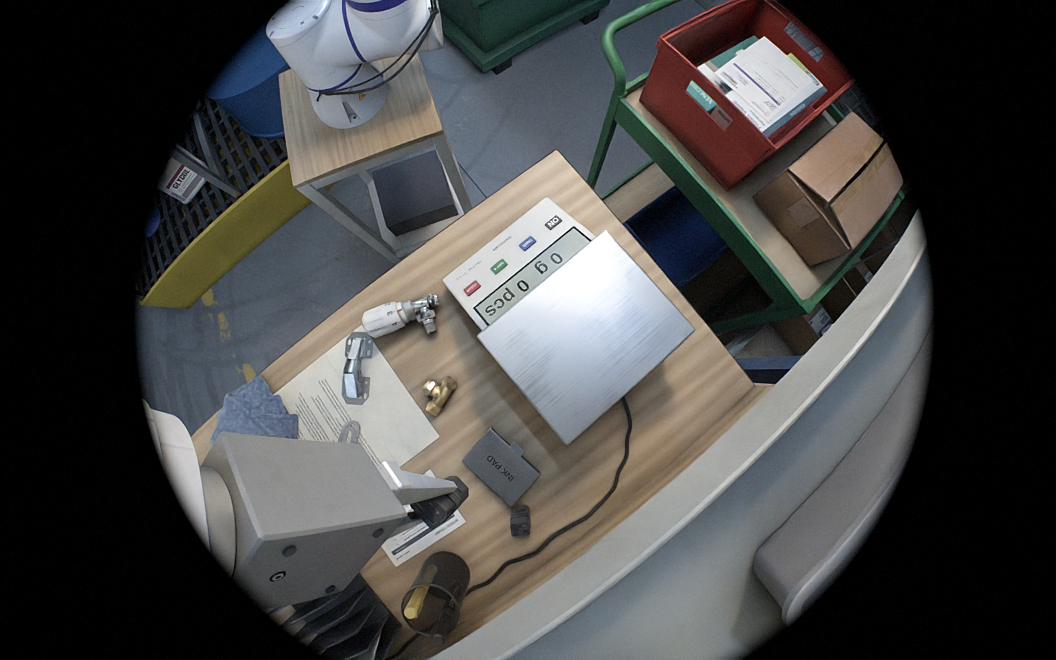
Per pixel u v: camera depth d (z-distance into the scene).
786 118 0.626
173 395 1.443
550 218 0.566
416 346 0.592
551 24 1.593
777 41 0.702
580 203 0.629
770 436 0.119
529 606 0.126
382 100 0.817
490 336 0.490
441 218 1.391
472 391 0.582
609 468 0.566
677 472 0.523
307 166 0.804
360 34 0.597
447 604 0.464
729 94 0.631
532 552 0.542
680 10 1.763
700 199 0.725
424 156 1.342
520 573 0.541
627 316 0.495
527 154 1.616
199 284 1.437
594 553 0.132
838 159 0.594
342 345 0.590
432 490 0.246
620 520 0.513
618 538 0.130
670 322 0.494
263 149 1.309
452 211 1.368
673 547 0.123
